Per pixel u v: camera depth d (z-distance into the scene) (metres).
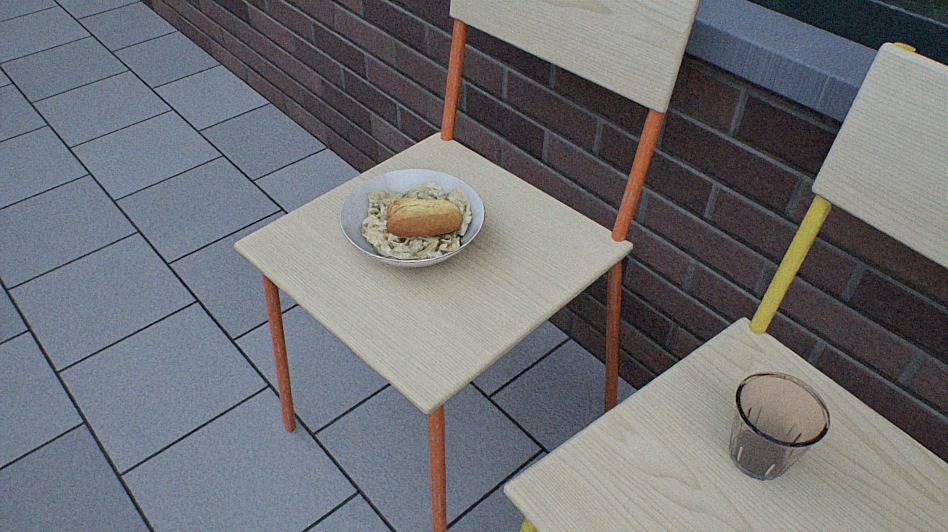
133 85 2.232
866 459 0.793
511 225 1.063
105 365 1.465
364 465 1.311
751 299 1.106
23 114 2.111
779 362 0.887
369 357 0.886
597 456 0.792
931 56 0.821
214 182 1.894
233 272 1.658
